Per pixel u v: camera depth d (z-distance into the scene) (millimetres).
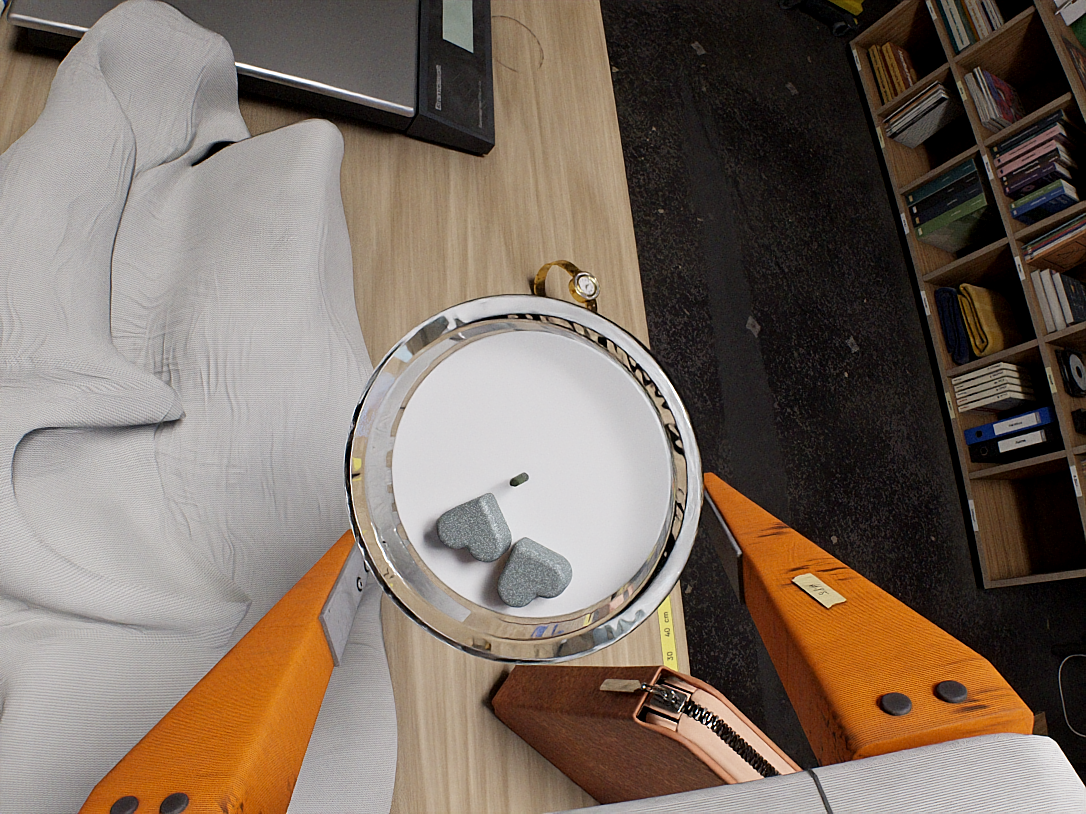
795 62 2660
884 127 2728
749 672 1753
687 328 1959
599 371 182
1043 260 2231
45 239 348
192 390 400
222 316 407
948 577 2269
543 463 187
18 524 319
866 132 2784
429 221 564
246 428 410
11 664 314
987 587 2267
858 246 2507
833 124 2666
